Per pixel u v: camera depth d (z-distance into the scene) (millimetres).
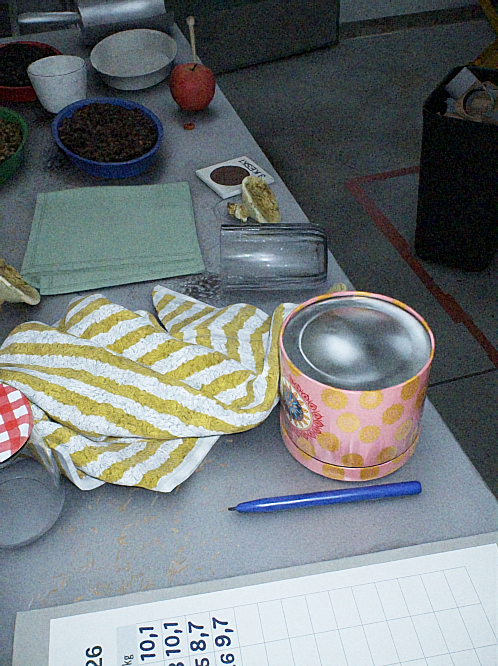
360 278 2202
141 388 540
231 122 1001
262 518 508
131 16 1309
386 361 492
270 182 865
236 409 524
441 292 2133
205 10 3260
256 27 3438
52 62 1037
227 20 3341
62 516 515
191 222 795
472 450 1680
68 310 620
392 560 475
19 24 1210
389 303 539
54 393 529
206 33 3325
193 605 455
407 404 486
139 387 541
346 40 3788
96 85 1122
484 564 469
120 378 545
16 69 1105
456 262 2198
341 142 2896
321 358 497
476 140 1911
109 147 889
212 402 529
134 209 823
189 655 431
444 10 4090
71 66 1041
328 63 3549
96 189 850
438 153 1991
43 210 828
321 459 520
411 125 2990
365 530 497
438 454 545
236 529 502
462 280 2175
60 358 561
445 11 4076
